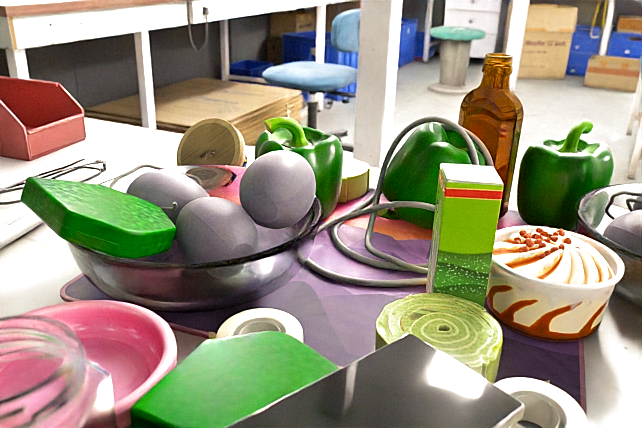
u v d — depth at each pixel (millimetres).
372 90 1892
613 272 431
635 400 372
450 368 317
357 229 582
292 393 293
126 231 399
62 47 3129
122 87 3583
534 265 410
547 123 4040
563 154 554
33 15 1907
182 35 4001
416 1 6744
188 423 284
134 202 466
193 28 4093
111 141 828
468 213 402
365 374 309
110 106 3228
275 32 4916
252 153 798
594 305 407
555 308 404
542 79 5503
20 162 738
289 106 3601
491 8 5779
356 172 650
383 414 283
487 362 353
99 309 399
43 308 391
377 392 297
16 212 602
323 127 3779
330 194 574
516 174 3071
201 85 3788
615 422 354
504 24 6205
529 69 5471
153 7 2401
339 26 2678
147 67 2463
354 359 396
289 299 462
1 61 2825
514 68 4808
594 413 360
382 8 1789
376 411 284
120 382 360
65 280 484
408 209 559
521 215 599
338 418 279
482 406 292
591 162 546
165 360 346
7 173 702
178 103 3336
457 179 395
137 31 2345
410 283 482
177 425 283
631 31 5367
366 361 319
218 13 2809
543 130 3872
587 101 4705
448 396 297
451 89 4830
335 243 544
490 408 291
